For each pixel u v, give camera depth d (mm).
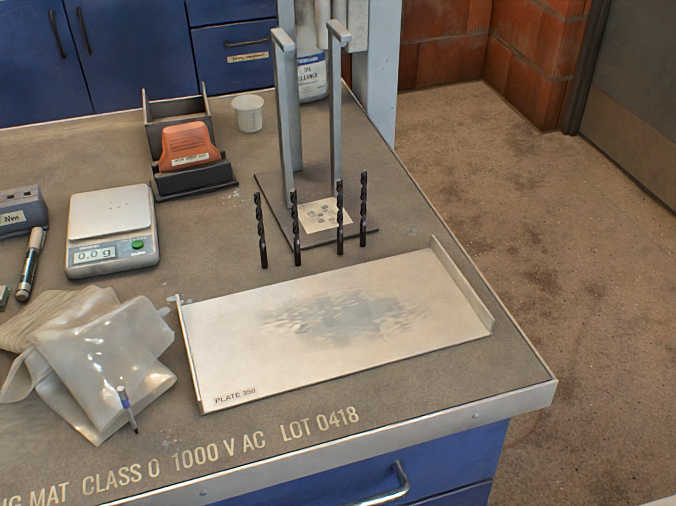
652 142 2387
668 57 2233
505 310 805
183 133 949
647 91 2360
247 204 980
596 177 2574
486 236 2302
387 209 966
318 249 898
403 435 695
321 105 1215
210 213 964
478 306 785
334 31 793
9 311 814
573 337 1937
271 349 756
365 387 718
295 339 767
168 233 929
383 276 849
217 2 2176
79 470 645
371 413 692
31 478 639
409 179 1025
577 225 2344
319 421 685
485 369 735
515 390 713
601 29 2507
